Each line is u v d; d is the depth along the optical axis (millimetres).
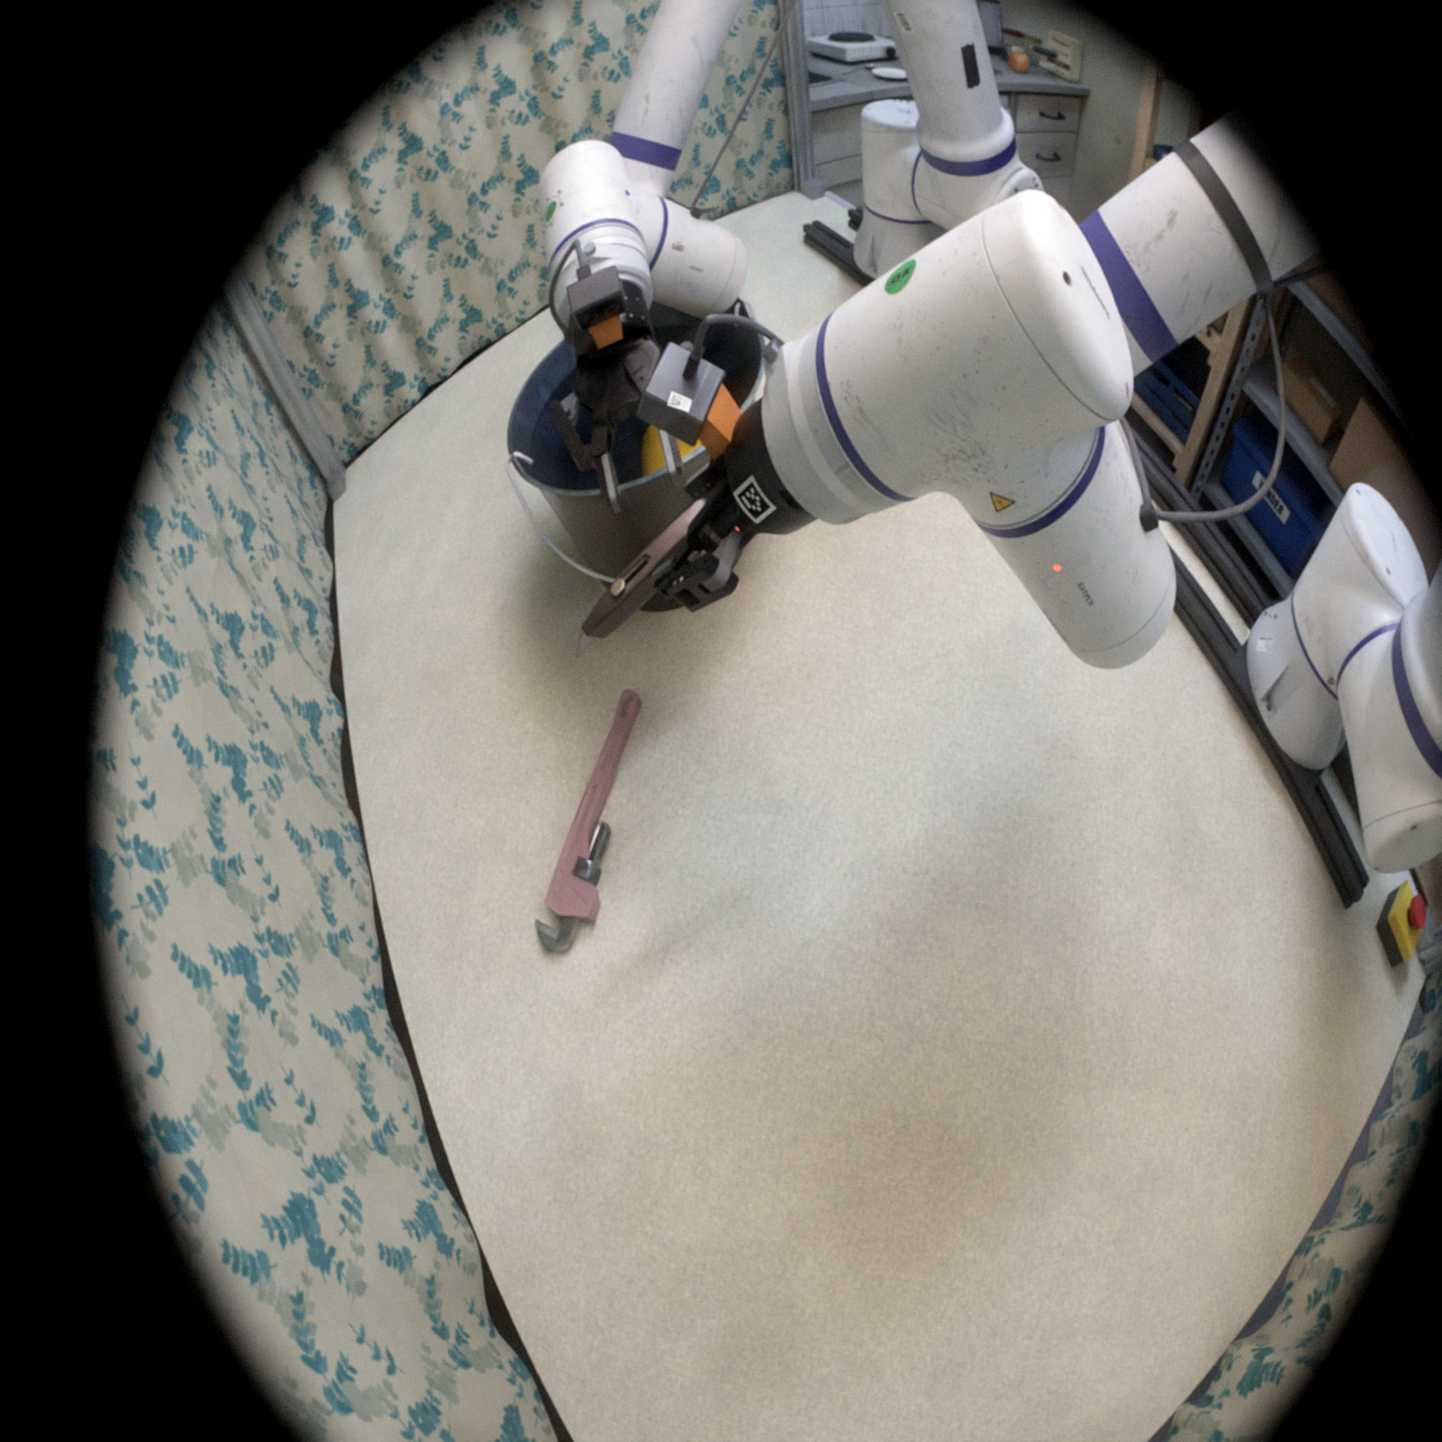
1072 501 289
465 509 965
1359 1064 542
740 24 855
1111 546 310
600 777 748
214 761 460
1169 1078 592
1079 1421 477
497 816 767
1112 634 355
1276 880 643
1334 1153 513
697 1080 648
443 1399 391
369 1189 472
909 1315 549
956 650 783
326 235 708
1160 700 738
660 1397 535
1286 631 605
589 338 466
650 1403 533
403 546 960
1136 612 342
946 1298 551
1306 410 1154
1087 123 1456
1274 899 636
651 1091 648
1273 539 1467
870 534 852
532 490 954
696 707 788
